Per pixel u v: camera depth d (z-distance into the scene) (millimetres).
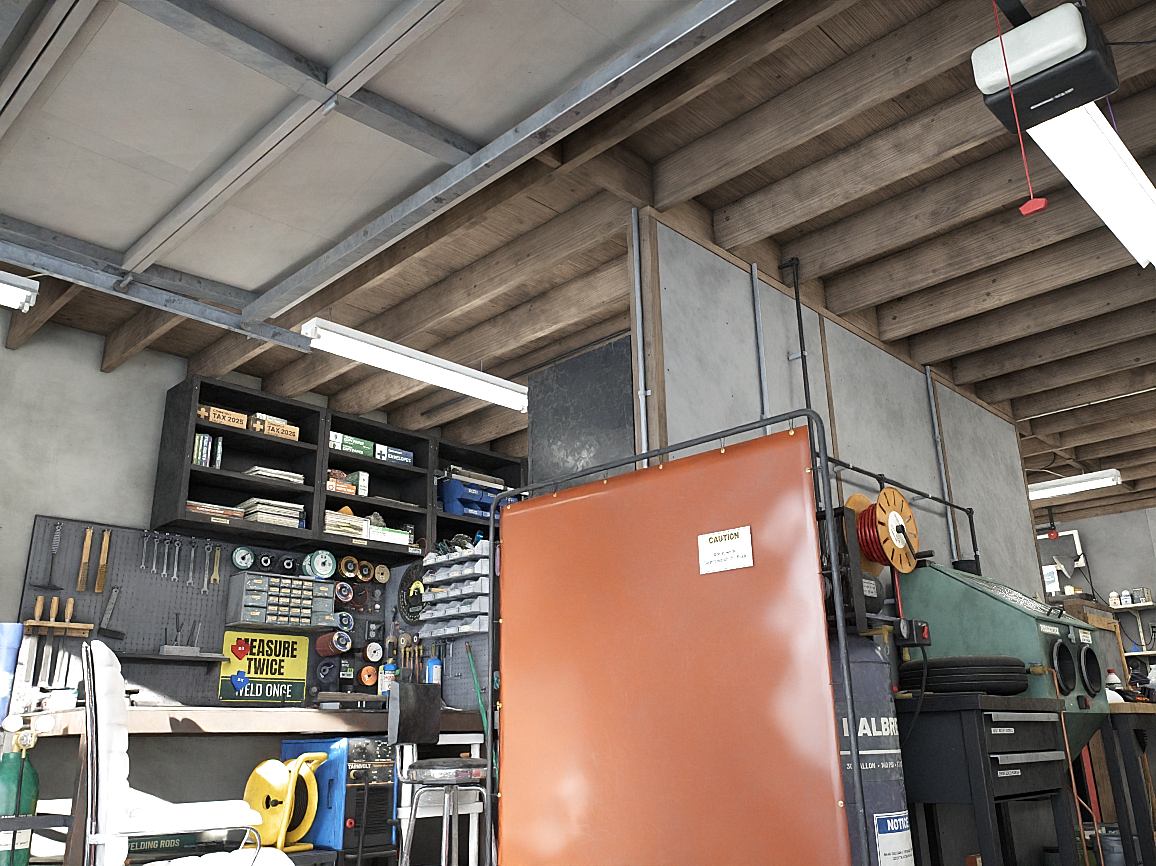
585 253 3877
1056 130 2588
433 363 4156
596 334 4505
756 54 2510
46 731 3478
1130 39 2620
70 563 4175
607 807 2476
